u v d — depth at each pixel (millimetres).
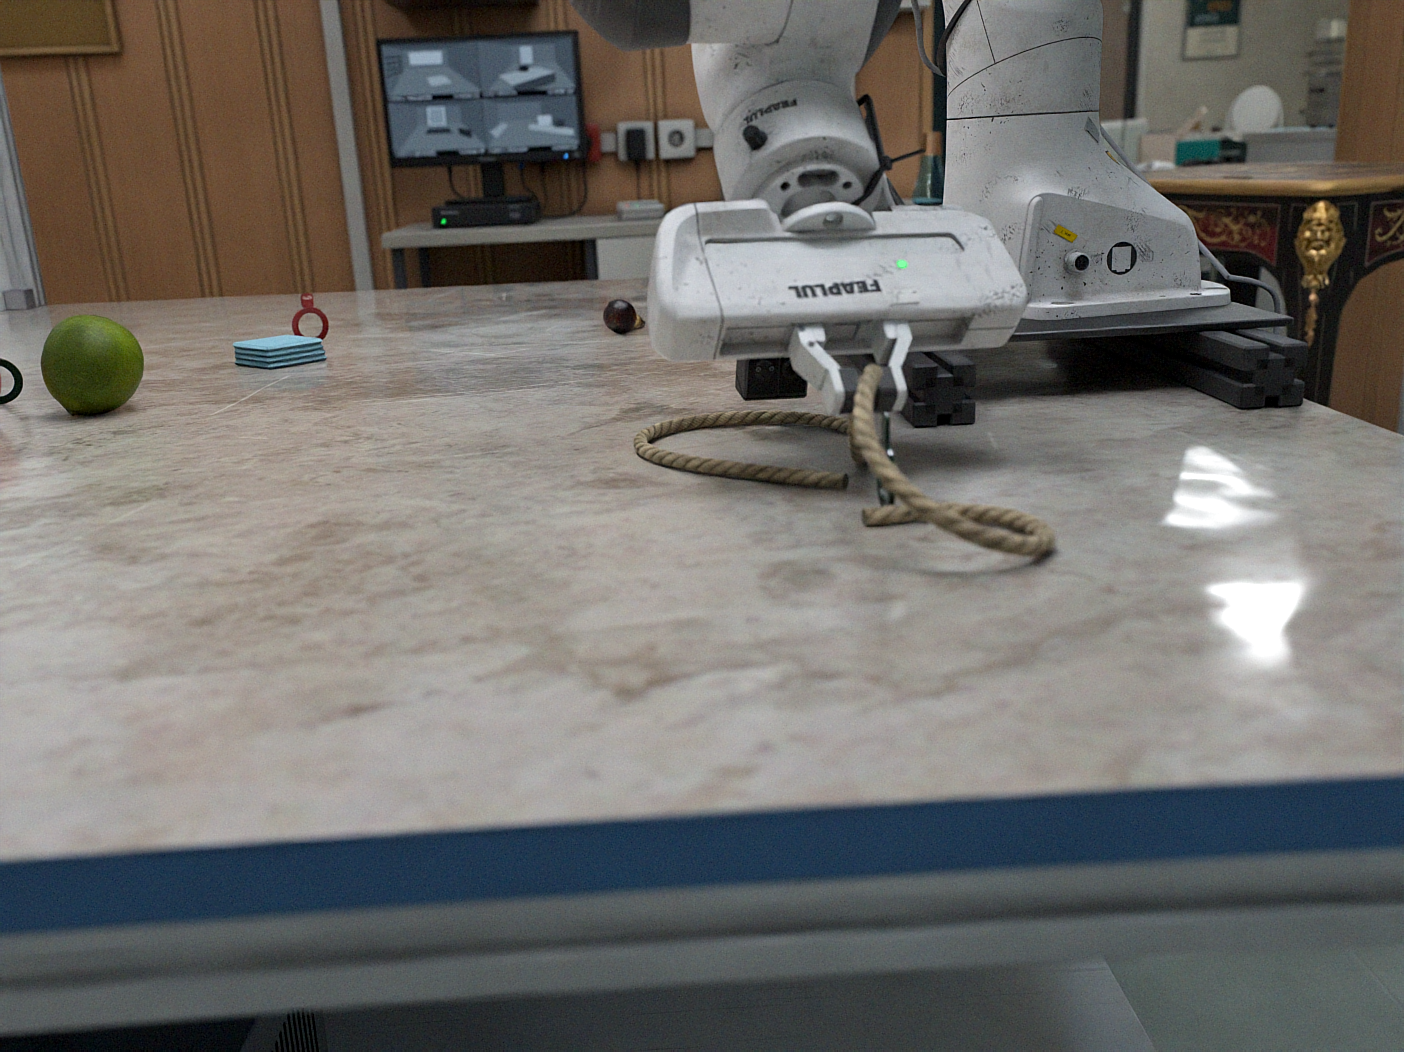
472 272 3169
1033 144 939
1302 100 9628
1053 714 415
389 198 3111
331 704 449
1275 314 906
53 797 393
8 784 403
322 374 1150
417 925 382
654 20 677
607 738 413
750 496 688
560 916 383
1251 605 500
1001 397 911
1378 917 393
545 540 627
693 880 370
